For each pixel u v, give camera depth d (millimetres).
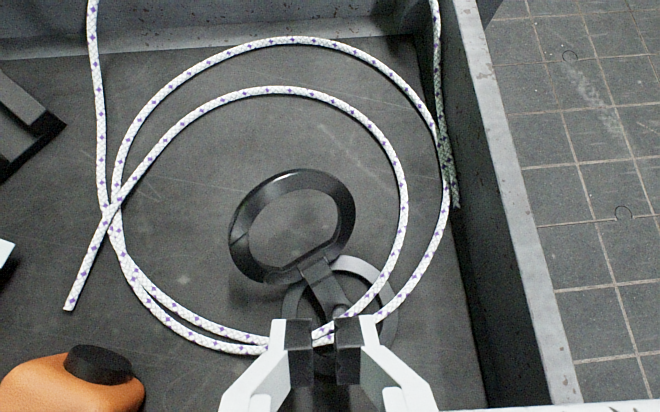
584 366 850
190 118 195
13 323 167
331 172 193
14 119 188
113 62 207
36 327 167
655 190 980
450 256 182
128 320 169
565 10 1140
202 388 162
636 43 1113
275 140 197
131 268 170
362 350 117
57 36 213
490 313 168
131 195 186
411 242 184
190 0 199
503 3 1139
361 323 128
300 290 171
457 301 176
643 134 1026
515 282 145
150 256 177
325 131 199
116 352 165
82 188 186
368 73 210
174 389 162
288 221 185
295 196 188
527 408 88
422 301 176
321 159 195
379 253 182
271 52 212
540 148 1003
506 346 156
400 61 213
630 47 1108
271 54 212
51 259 176
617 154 1006
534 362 137
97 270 175
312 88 206
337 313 168
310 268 164
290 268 157
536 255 143
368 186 191
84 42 212
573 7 1144
